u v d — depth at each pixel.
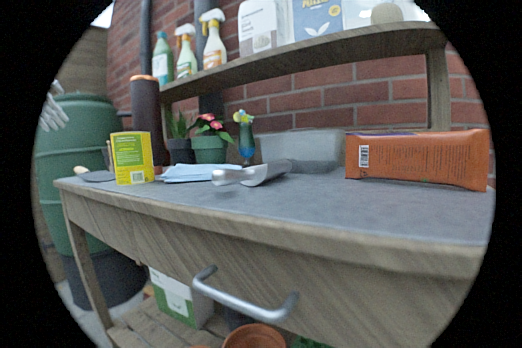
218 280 0.232
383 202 0.198
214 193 0.274
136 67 1.254
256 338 0.509
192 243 0.244
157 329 0.704
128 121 1.395
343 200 0.213
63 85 1.261
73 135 0.917
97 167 1.018
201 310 0.722
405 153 0.258
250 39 0.543
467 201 0.179
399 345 0.139
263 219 0.173
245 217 0.180
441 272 0.106
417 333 0.131
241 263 0.209
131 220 0.321
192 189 0.309
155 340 0.653
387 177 0.283
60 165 0.894
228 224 0.185
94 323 0.954
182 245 0.256
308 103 0.747
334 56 0.484
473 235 0.110
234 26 0.842
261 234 0.168
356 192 0.244
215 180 0.239
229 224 0.184
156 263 0.301
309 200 0.219
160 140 0.518
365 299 0.149
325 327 0.171
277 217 0.171
